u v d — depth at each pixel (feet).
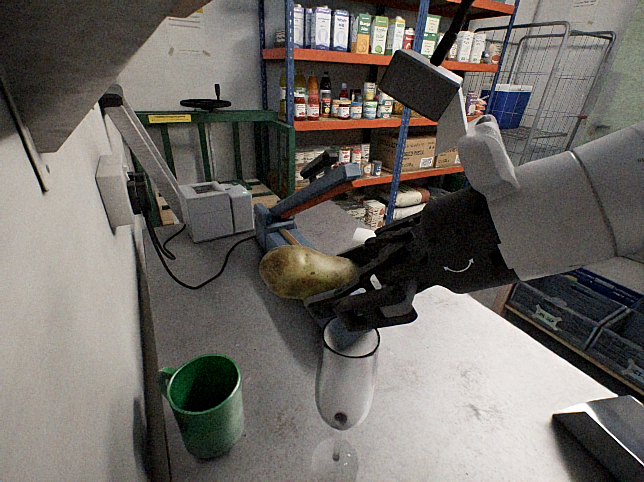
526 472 1.255
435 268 0.704
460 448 1.325
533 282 6.088
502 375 1.662
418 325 1.965
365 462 1.261
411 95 0.600
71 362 0.710
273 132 7.604
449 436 1.367
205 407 1.413
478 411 1.476
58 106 0.744
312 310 0.885
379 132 9.125
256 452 1.276
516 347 1.840
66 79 0.730
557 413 1.433
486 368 1.697
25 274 0.585
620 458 1.198
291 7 5.240
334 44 5.942
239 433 1.295
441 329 1.943
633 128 0.550
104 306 1.144
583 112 8.947
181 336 1.799
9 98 0.676
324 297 0.873
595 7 8.737
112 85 3.348
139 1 0.731
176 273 2.335
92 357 0.869
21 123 0.704
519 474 1.248
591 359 4.943
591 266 8.470
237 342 1.779
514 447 1.339
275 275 0.897
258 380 1.569
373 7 7.432
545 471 1.262
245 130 7.264
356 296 0.748
